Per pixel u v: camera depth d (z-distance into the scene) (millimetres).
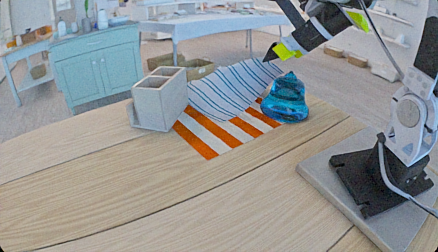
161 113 376
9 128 1585
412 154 198
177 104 425
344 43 3435
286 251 211
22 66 3753
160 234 231
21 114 1819
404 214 210
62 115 1787
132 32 1624
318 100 517
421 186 236
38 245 181
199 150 362
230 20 2120
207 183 305
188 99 495
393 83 2645
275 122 431
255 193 289
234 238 230
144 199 276
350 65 3143
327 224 237
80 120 435
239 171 325
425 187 232
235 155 354
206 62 2497
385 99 2142
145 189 291
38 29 2032
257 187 298
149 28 2031
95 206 257
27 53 1745
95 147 362
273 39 4320
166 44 3853
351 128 416
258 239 228
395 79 2665
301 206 266
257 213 261
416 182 245
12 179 269
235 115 449
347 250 199
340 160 303
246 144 377
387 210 217
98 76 1669
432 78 160
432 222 195
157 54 3288
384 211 215
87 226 227
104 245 207
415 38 2204
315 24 335
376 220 214
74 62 1476
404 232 185
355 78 2637
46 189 267
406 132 206
